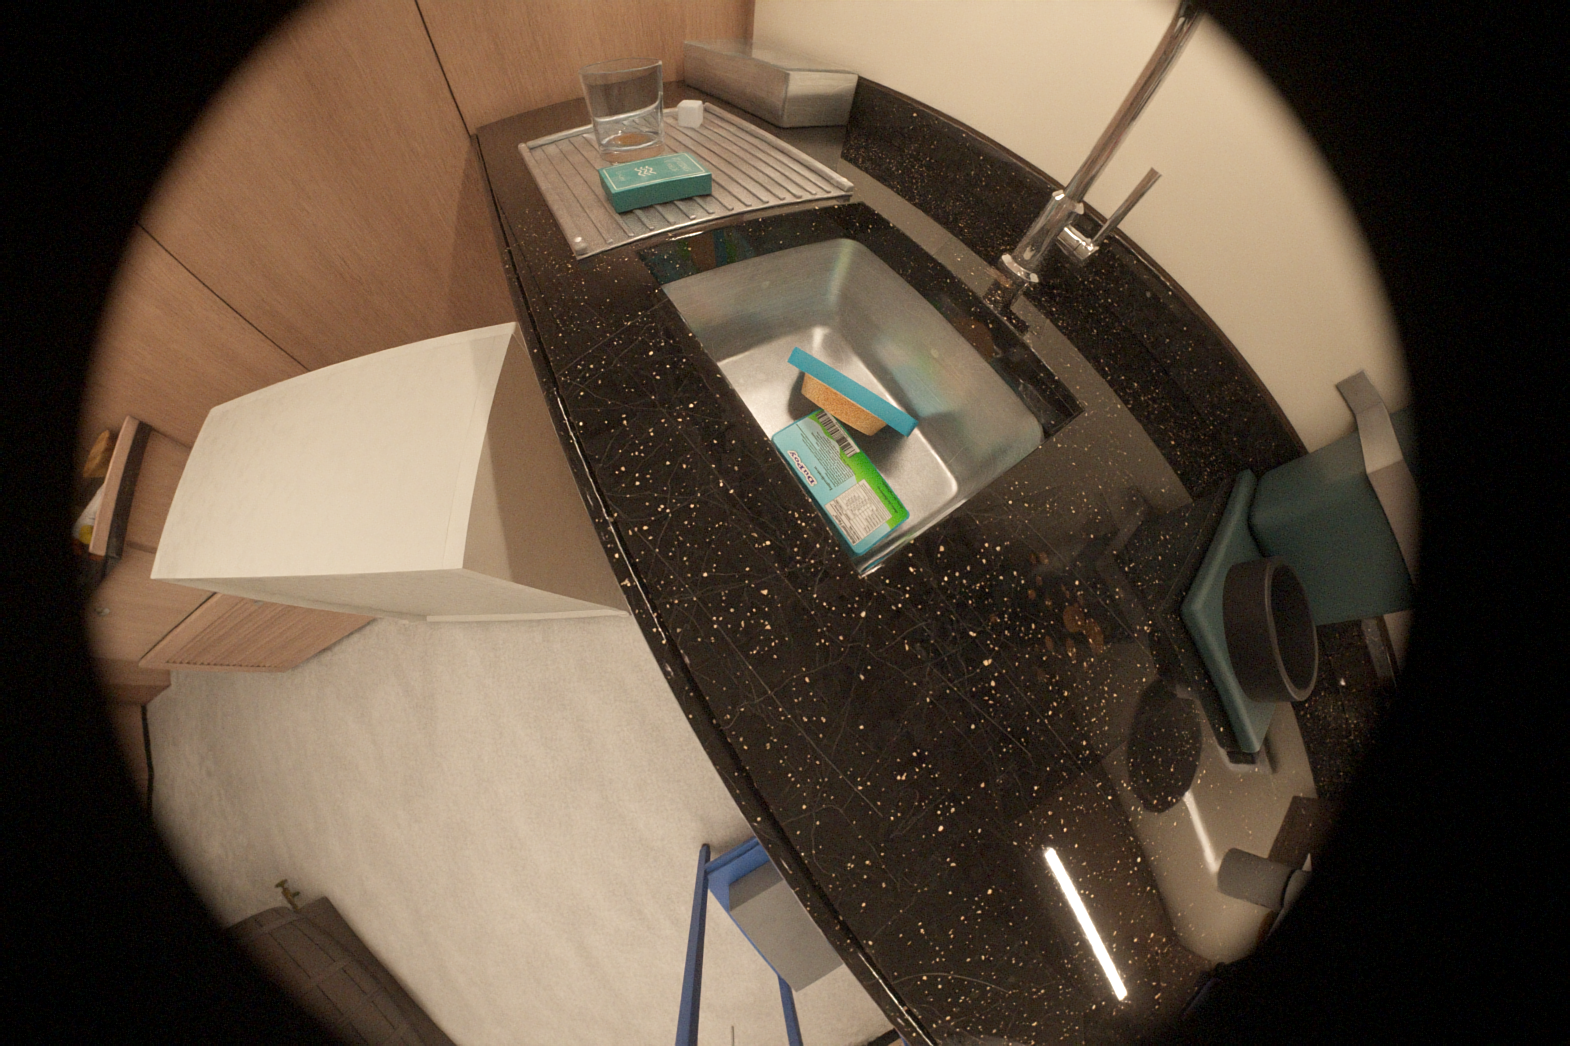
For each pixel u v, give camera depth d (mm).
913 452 389
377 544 304
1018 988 90
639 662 971
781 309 391
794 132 364
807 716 142
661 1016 583
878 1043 538
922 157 356
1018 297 258
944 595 163
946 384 332
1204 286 190
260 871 521
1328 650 149
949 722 142
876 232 304
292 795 671
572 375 198
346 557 295
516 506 419
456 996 520
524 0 262
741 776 137
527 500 449
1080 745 137
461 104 346
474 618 951
